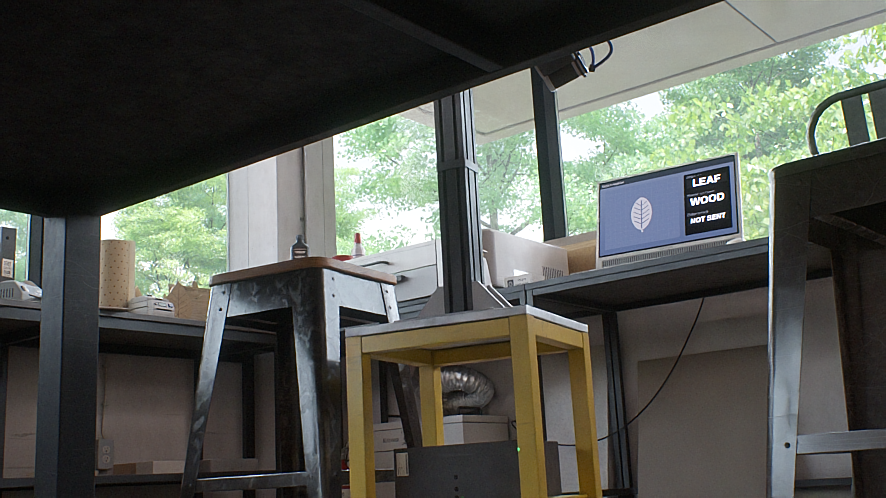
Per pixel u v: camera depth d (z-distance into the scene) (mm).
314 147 5222
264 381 4806
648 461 3789
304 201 5067
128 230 38558
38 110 1822
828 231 1658
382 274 2253
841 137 9786
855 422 1669
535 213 24143
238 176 5152
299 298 2065
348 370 1875
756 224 10290
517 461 1758
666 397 3832
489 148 28152
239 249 5062
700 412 3725
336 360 2037
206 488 2060
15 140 1964
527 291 3581
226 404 4737
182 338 4234
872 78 9334
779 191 1478
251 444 4733
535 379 1726
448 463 1816
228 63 1670
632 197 3877
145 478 3653
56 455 2127
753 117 9906
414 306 3889
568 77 2004
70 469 2140
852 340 1688
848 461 3427
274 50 1631
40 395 2199
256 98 1823
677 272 3425
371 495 1827
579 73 2001
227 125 1947
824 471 3471
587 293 3722
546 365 4208
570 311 4100
